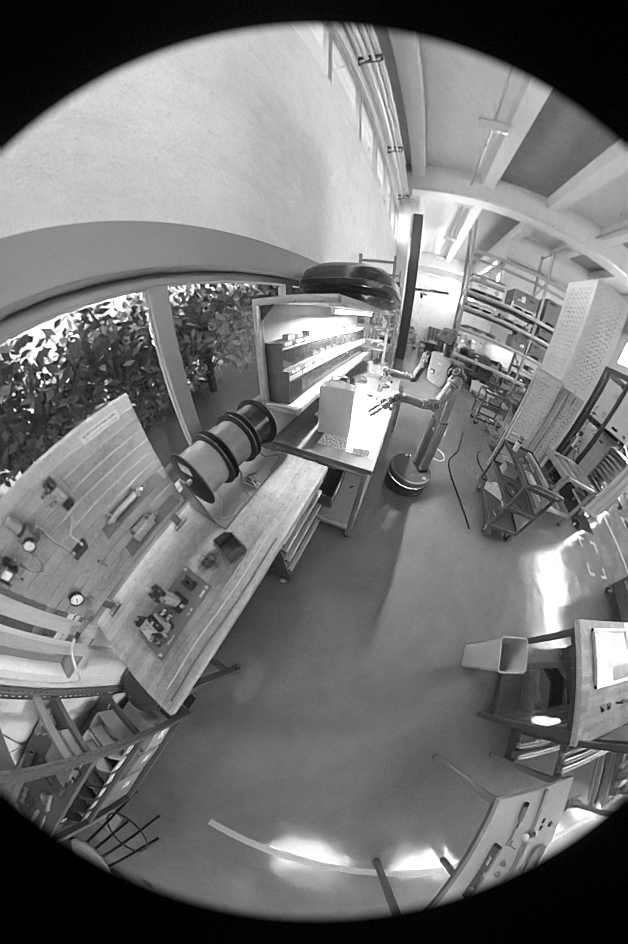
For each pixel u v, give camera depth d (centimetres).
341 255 136.7
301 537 123.8
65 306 17.7
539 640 52.8
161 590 49.3
